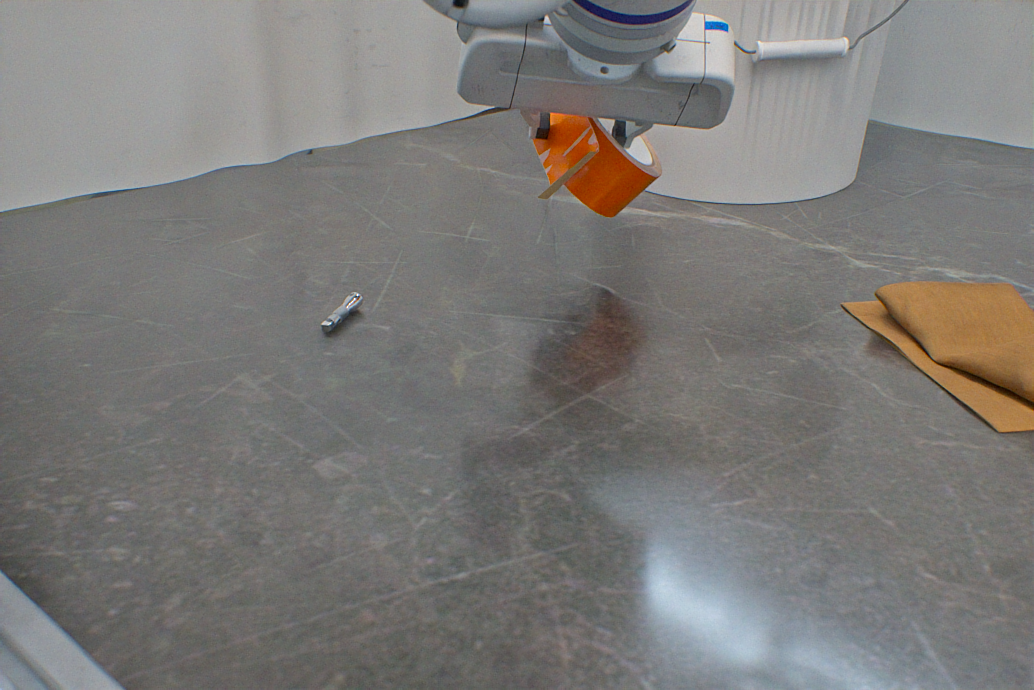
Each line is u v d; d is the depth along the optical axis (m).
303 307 0.837
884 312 0.844
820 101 1.042
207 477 0.625
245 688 0.479
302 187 1.098
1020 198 1.096
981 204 1.080
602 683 0.483
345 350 0.772
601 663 0.494
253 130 1.148
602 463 0.644
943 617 0.530
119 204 1.036
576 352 0.776
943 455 0.661
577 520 0.592
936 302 0.796
